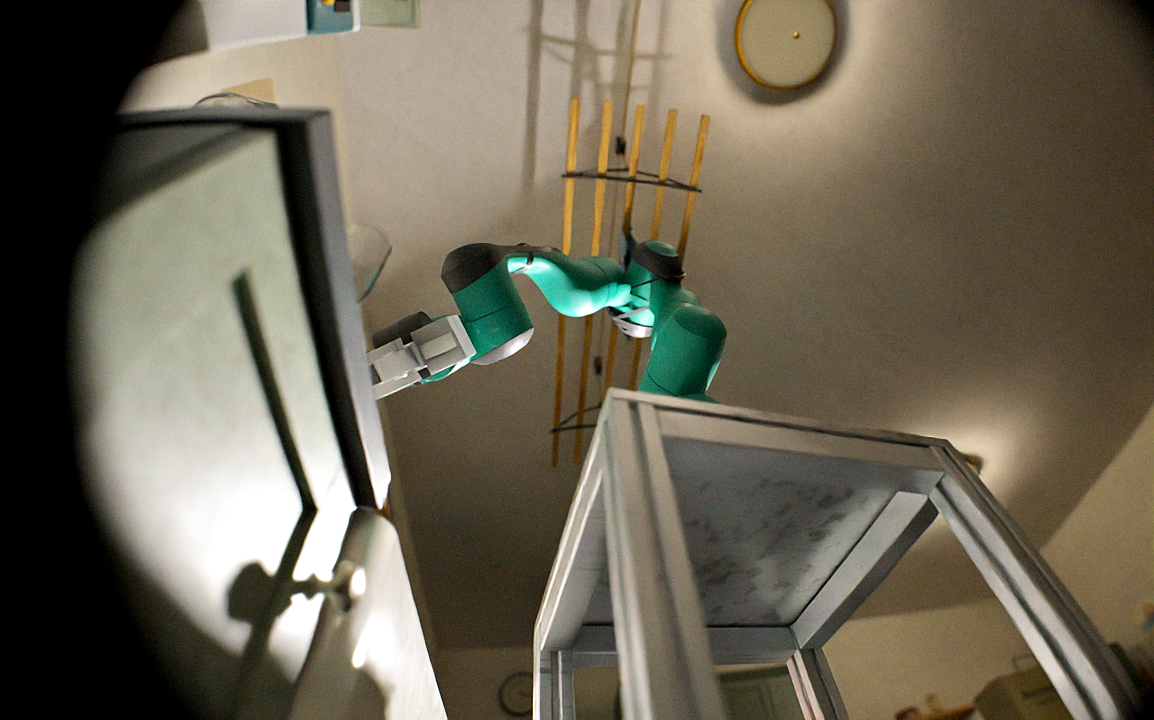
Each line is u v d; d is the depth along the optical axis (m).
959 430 3.218
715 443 0.436
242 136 0.237
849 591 0.617
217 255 0.210
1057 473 3.731
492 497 2.886
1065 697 0.348
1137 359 3.167
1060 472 3.732
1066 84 2.057
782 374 2.719
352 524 0.398
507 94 1.793
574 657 0.601
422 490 2.776
